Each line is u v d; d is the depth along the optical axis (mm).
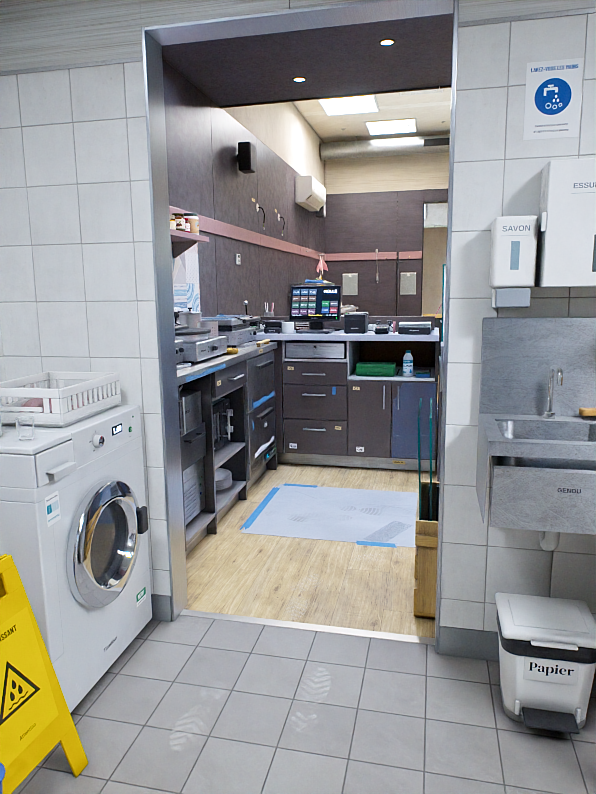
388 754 1616
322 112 6979
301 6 1813
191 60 3524
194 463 2903
